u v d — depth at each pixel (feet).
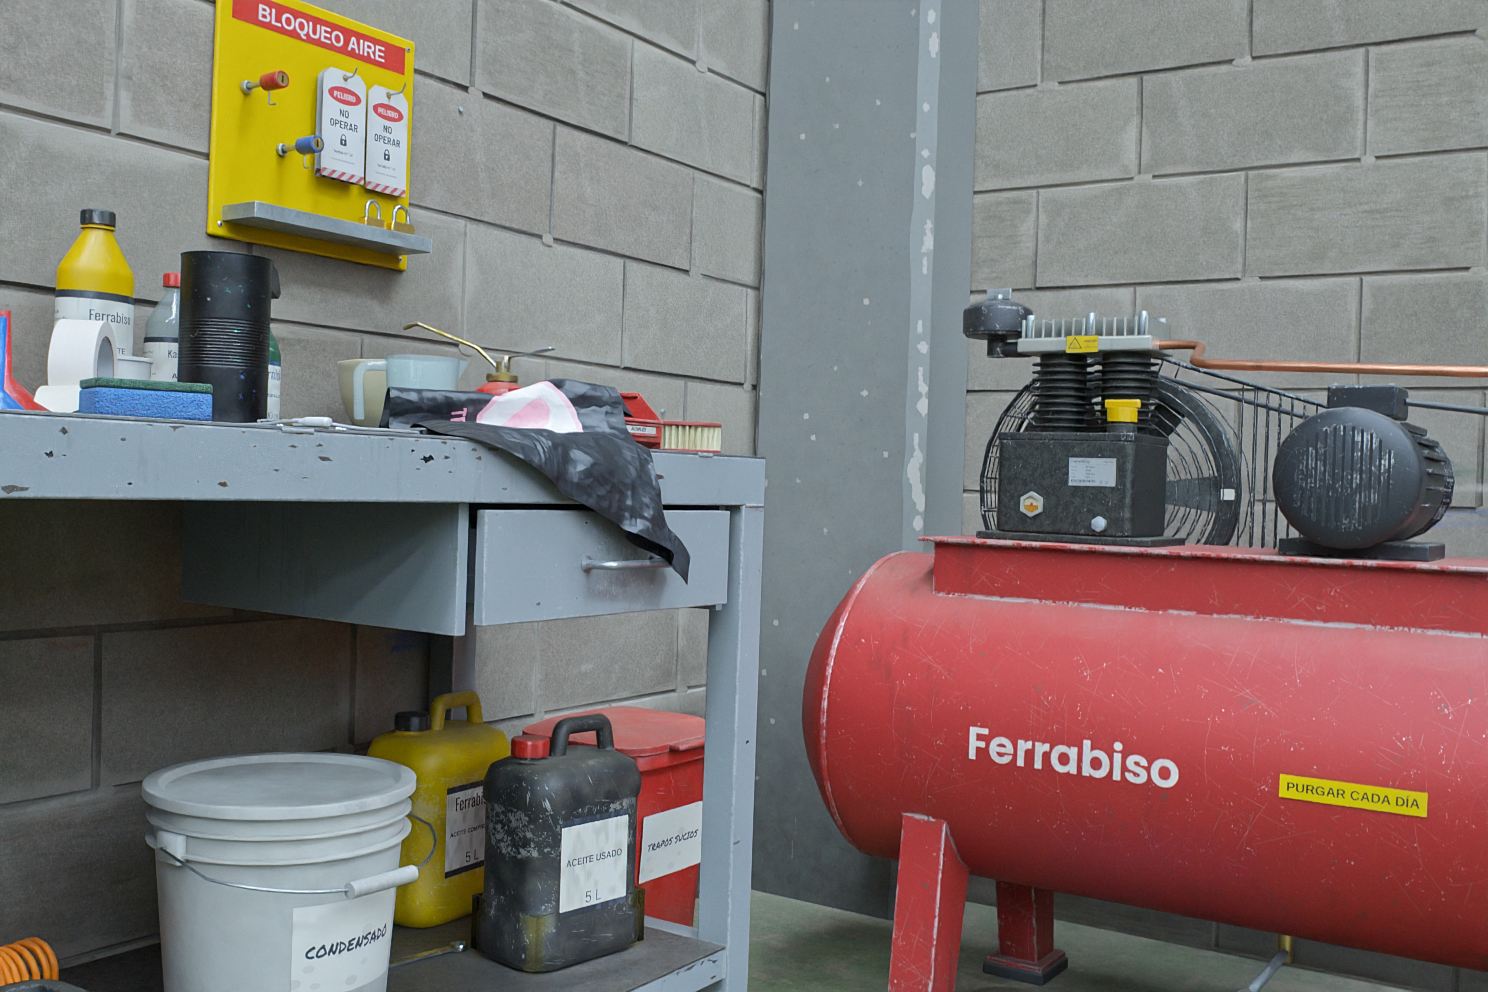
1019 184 9.055
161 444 3.632
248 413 5.132
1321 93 8.022
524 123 7.494
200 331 5.063
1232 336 8.293
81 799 5.508
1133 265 8.629
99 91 5.456
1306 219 8.063
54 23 5.291
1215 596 6.172
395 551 4.799
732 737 5.945
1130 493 6.562
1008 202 9.092
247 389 5.124
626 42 8.177
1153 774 5.994
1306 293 8.061
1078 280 8.825
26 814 5.319
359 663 6.669
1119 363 6.867
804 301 9.140
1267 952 8.140
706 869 6.013
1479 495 7.566
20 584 5.269
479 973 5.515
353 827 4.639
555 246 7.747
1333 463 5.843
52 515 5.369
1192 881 6.074
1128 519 6.562
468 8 7.108
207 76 5.867
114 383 3.689
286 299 6.244
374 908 4.761
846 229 8.971
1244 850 5.841
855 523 8.913
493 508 6.608
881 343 8.823
